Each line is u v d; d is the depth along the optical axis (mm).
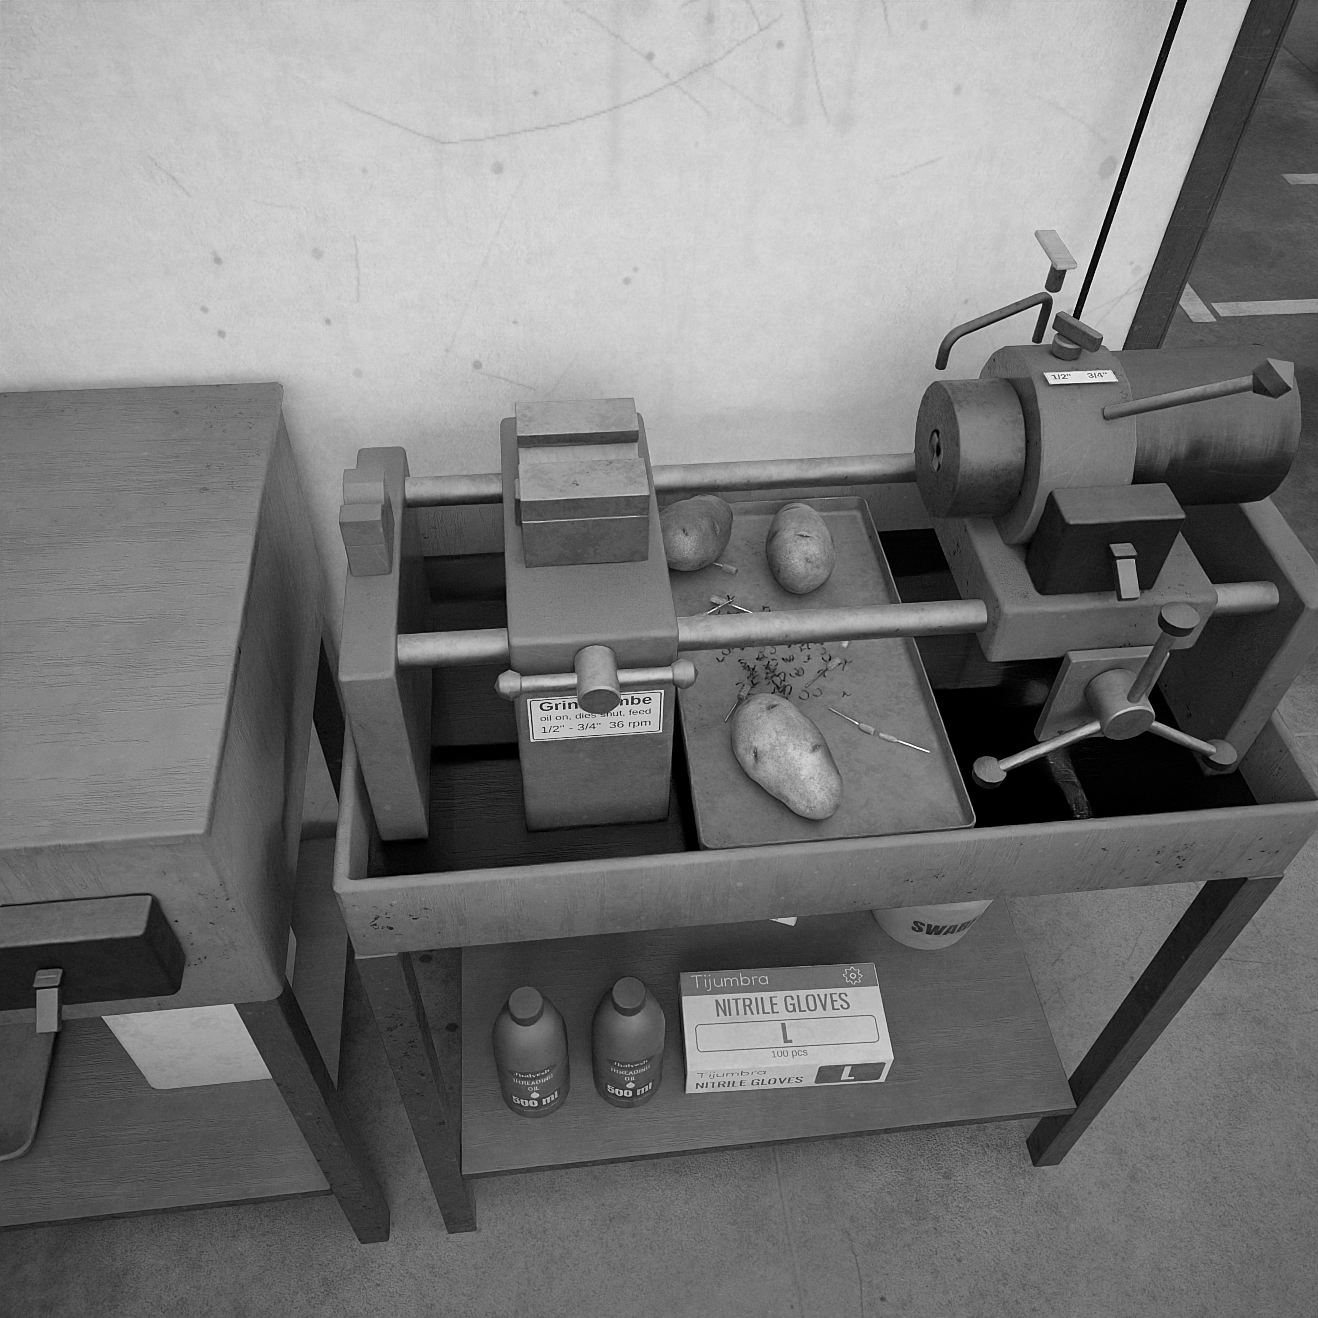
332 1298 1402
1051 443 835
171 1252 1429
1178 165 1078
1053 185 1077
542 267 1078
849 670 1064
